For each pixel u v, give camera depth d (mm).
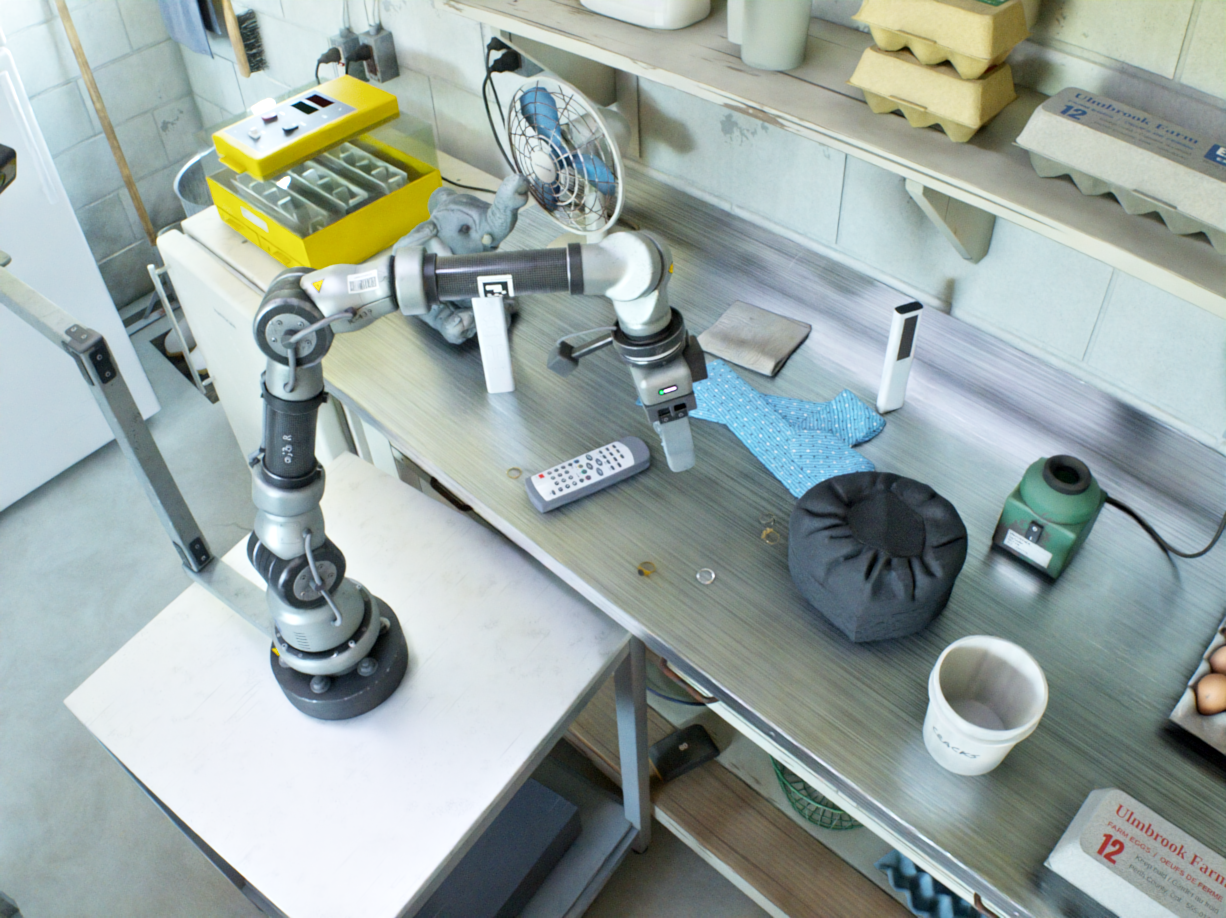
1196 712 965
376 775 1104
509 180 1325
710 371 1420
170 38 2799
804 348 1454
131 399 1025
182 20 2456
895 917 1491
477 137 1941
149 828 1847
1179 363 1112
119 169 2782
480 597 1281
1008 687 975
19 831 1833
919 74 939
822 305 1508
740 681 1061
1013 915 876
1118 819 843
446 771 1105
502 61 1611
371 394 1425
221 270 1745
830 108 1028
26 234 2148
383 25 1958
